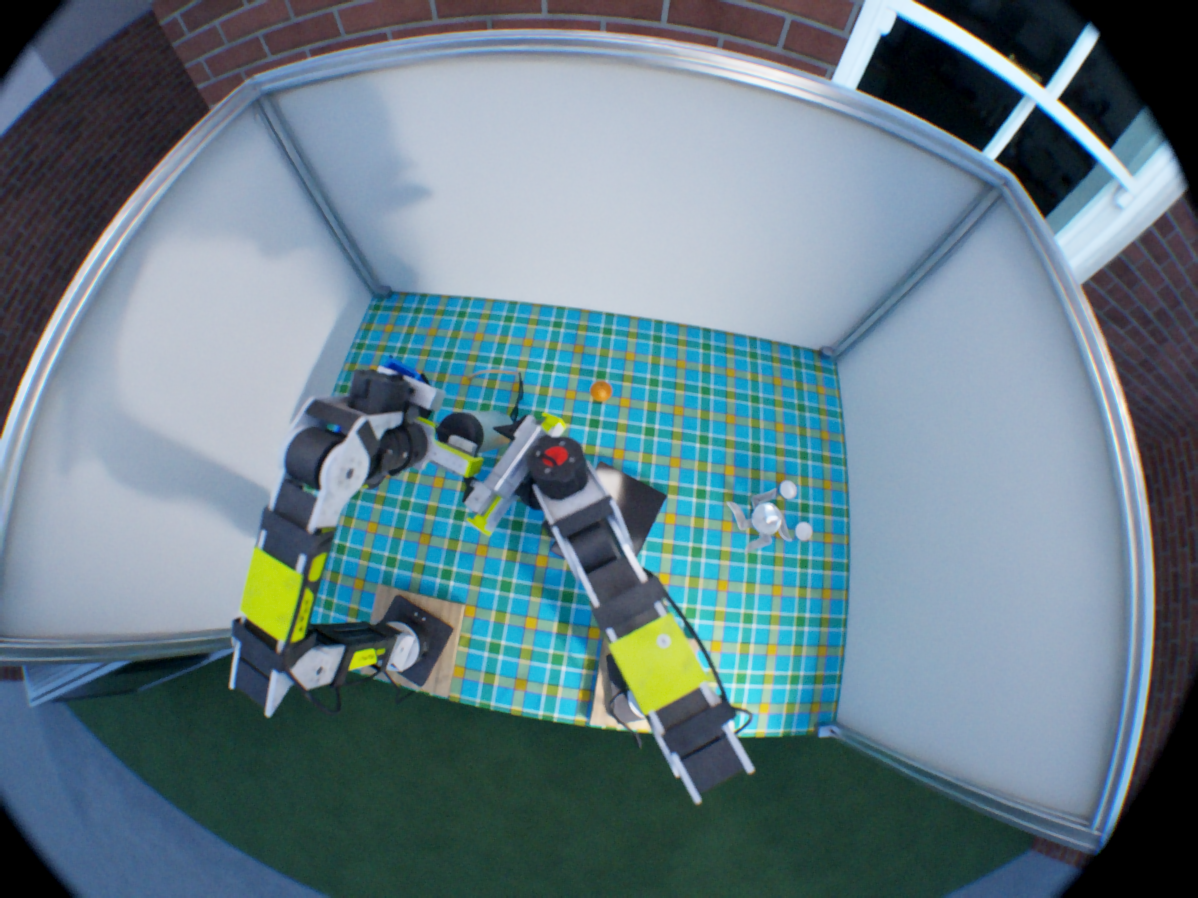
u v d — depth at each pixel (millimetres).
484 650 743
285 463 321
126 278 350
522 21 528
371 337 986
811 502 839
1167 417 728
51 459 275
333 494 324
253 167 516
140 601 420
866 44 434
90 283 285
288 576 308
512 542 816
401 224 790
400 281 992
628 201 670
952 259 534
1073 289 268
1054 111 314
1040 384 356
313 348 828
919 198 484
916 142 379
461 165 634
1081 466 278
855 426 852
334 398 374
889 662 581
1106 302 578
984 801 250
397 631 611
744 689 710
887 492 705
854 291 743
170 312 444
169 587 484
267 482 737
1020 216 340
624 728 691
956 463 525
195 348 509
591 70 444
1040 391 356
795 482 855
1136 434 977
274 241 630
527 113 524
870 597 691
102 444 357
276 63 567
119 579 384
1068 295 281
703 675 323
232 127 435
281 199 611
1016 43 1144
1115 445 215
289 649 308
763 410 915
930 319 608
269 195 578
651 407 916
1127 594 167
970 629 421
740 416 909
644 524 818
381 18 508
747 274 785
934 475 576
